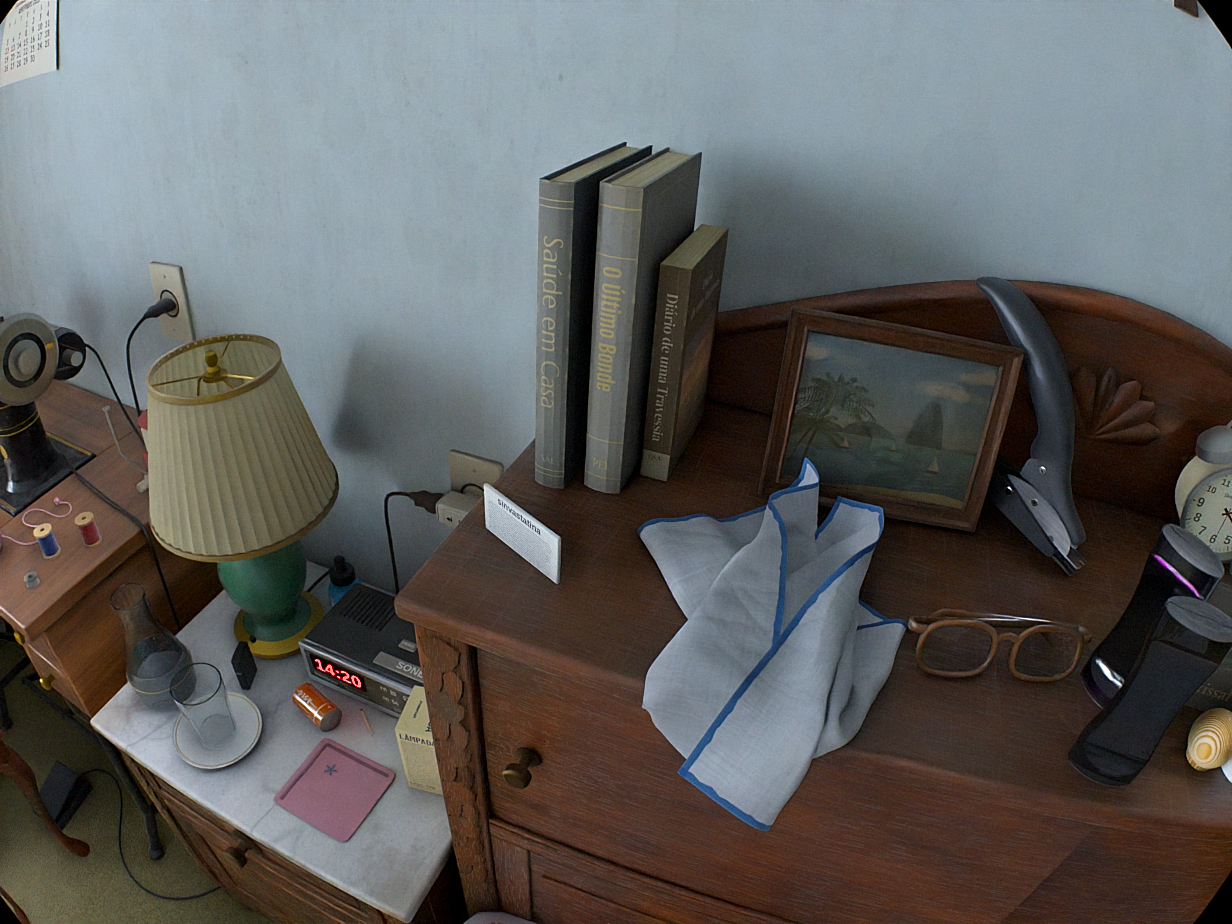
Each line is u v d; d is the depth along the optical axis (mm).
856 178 597
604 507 581
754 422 701
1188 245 504
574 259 500
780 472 592
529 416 856
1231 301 506
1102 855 421
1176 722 404
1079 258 553
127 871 1162
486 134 699
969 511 568
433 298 822
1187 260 510
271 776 798
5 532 868
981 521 588
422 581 502
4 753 975
